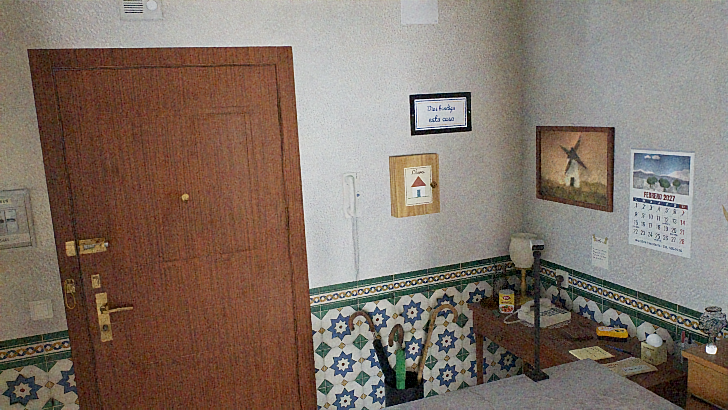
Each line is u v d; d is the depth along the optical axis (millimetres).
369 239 2877
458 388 3211
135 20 2328
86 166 2353
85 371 2442
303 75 2637
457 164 3010
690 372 1977
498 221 3157
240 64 2523
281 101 2599
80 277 2398
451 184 3012
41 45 2231
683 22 2167
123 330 2496
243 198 2615
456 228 3061
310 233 2755
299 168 2674
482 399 1890
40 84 2234
